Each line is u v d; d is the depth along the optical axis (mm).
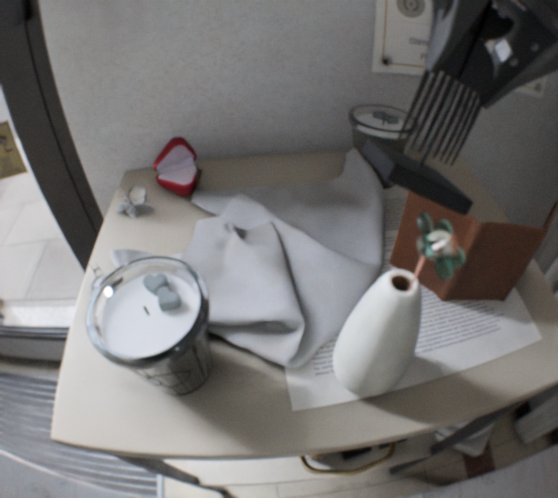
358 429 244
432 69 167
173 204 440
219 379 278
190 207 434
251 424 250
